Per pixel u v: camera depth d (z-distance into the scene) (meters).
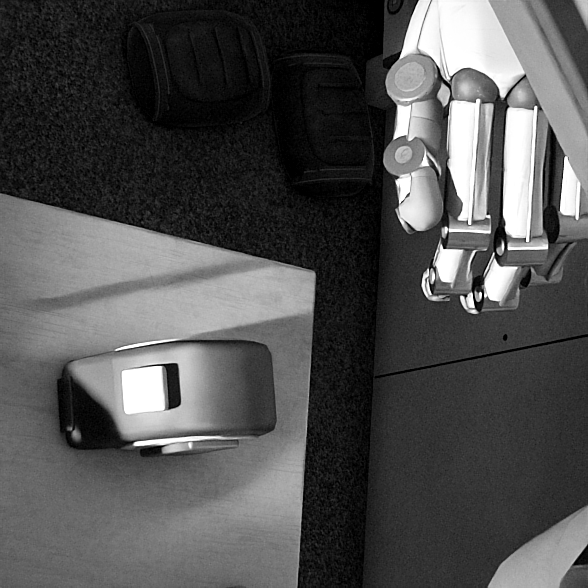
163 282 0.653
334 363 1.843
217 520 0.649
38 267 0.618
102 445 0.595
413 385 1.807
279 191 1.838
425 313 1.815
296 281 0.697
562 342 1.607
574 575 0.074
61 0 1.695
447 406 1.746
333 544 1.795
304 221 1.853
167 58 1.724
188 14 1.769
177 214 1.742
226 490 0.654
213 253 0.672
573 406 1.574
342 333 1.859
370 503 1.830
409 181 0.581
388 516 1.796
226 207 1.786
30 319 0.611
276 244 1.821
